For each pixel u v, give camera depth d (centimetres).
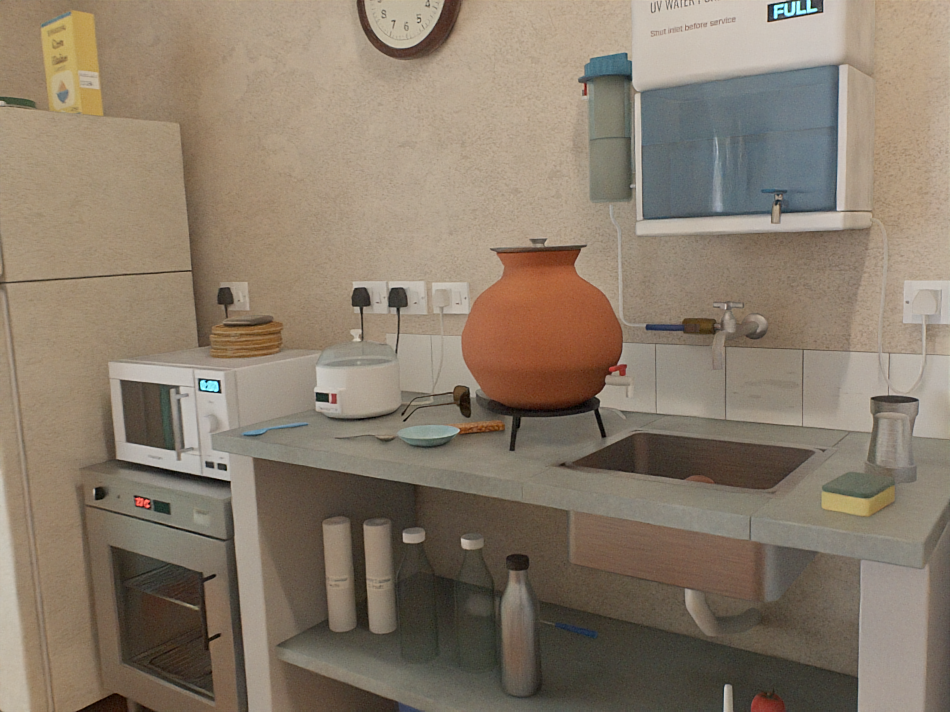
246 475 183.5
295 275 242.3
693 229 152.2
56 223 222.6
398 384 194.5
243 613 190.6
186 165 263.2
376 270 224.7
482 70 198.0
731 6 142.4
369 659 180.8
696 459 162.1
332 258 233.2
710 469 160.8
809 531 112.4
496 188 200.1
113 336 236.9
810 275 162.6
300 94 231.9
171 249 250.3
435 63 205.2
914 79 148.4
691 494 127.3
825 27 134.7
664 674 169.8
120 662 226.3
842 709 155.0
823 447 150.4
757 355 169.8
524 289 153.1
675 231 154.2
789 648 174.7
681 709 157.2
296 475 191.8
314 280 238.3
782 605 174.3
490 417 187.4
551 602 206.9
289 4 229.8
